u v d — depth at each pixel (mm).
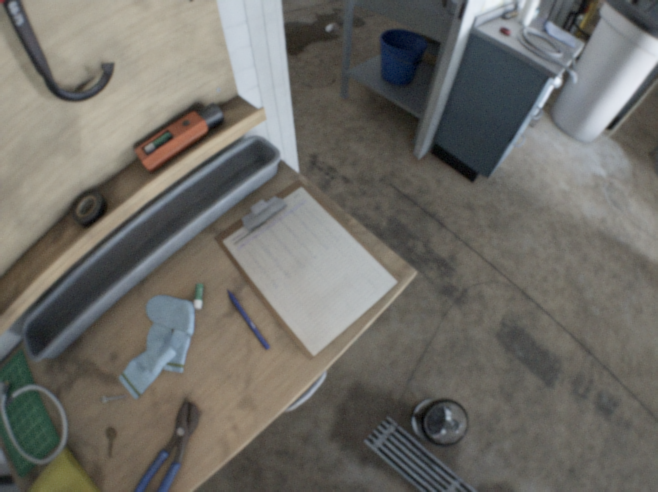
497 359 1324
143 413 456
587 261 1579
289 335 538
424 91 1866
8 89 246
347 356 1329
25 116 287
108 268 575
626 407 1163
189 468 419
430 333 1384
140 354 497
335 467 1103
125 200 430
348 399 1241
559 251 1606
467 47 1252
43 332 497
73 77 313
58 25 251
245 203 669
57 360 480
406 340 1368
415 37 1763
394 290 586
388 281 590
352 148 1904
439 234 1634
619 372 1259
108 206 441
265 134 753
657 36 1115
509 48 1103
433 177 1817
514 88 1221
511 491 1027
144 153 448
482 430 1171
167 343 503
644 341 1332
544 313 1430
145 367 488
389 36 1781
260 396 488
